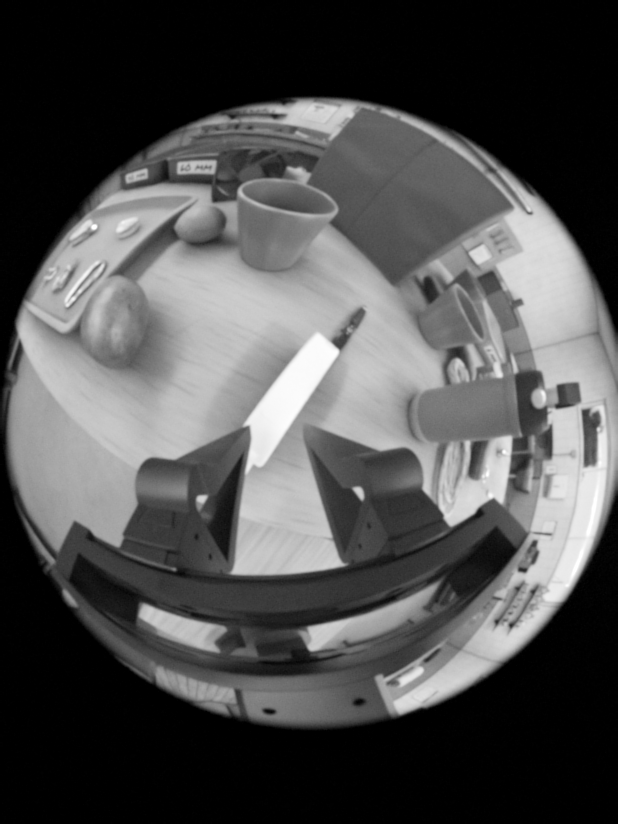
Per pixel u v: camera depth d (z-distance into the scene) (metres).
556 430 1.135
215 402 0.161
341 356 0.217
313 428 0.106
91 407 0.103
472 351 0.398
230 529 0.067
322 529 0.188
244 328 0.177
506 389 0.122
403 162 0.075
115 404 0.118
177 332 0.149
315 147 0.493
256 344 0.180
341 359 0.217
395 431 0.239
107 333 0.074
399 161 0.076
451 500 0.258
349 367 0.220
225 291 0.171
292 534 0.288
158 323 0.140
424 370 0.280
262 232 0.124
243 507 0.160
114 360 0.089
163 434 0.139
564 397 0.058
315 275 0.217
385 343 0.249
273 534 0.276
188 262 0.153
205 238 0.144
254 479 0.168
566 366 0.992
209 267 0.163
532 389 0.094
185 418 0.149
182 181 0.121
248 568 0.250
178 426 0.145
